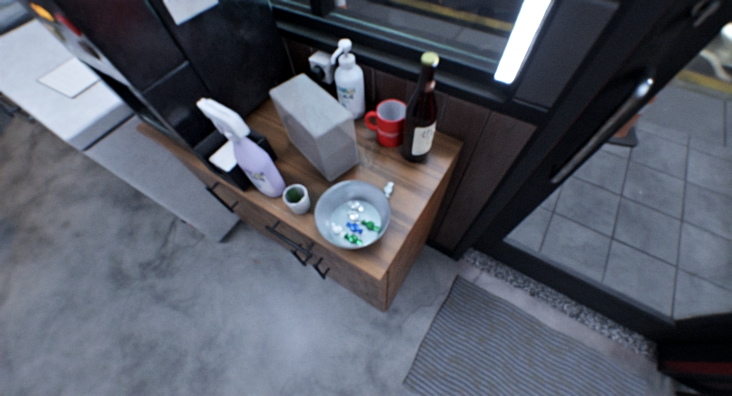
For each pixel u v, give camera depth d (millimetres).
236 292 1353
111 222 1590
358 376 1153
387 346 1203
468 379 1124
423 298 1296
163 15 521
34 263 1483
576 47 436
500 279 1321
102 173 1780
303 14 737
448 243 1264
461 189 896
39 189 1741
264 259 1431
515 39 479
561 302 1255
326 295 1325
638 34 383
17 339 1289
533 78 510
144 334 1276
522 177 711
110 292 1383
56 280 1428
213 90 677
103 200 1671
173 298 1353
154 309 1331
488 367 1139
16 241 1558
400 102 678
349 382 1144
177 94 609
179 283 1389
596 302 1158
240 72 717
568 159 651
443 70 638
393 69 671
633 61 491
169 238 1519
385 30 678
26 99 837
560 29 430
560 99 511
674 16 420
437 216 1124
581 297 1193
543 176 805
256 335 1251
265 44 742
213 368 1193
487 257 1378
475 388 1107
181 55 580
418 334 1221
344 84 681
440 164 693
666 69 473
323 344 1220
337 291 1332
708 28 409
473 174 808
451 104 658
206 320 1294
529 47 503
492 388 1104
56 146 1928
